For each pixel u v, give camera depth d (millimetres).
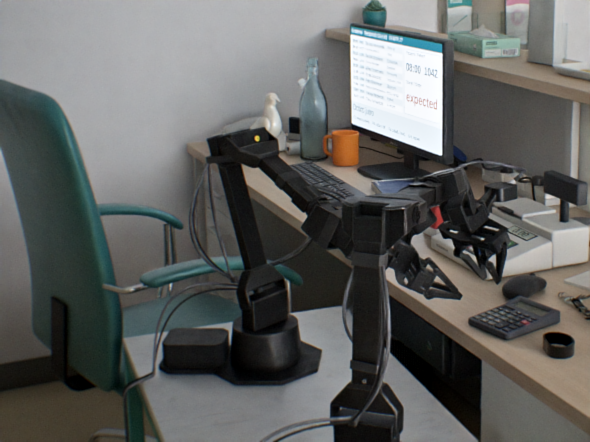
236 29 3530
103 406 3293
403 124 2979
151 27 3401
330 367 2020
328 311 2305
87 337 2395
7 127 2422
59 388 3419
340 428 1513
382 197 1561
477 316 1944
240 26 3534
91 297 2345
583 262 2298
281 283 2046
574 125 2676
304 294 3295
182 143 3520
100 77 3358
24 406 3294
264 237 3197
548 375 1735
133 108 3424
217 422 1801
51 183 2315
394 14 3784
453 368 2033
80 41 3309
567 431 1728
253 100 3605
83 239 2289
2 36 3203
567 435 1729
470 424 3175
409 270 1900
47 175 2317
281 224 3214
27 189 2470
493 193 1867
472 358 2045
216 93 3541
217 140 1949
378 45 3054
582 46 4183
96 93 3362
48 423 3184
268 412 1838
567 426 1727
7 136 2448
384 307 1430
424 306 2049
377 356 1474
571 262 2264
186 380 1964
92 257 2290
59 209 2333
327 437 1749
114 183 3443
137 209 2878
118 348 2349
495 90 3033
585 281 2161
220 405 1864
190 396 1899
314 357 2043
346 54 3729
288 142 3411
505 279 2191
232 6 3509
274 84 3628
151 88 3438
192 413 1834
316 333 2184
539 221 2302
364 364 1487
